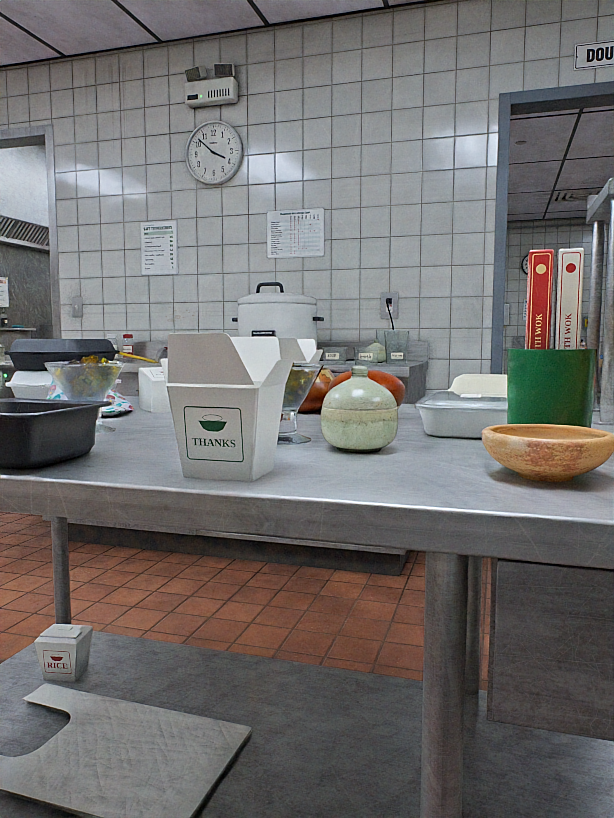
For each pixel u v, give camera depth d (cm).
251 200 339.4
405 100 311.4
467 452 80.9
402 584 264.7
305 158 328.7
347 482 63.7
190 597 251.3
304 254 333.5
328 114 323.0
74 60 361.8
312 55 322.4
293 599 249.3
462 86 303.1
